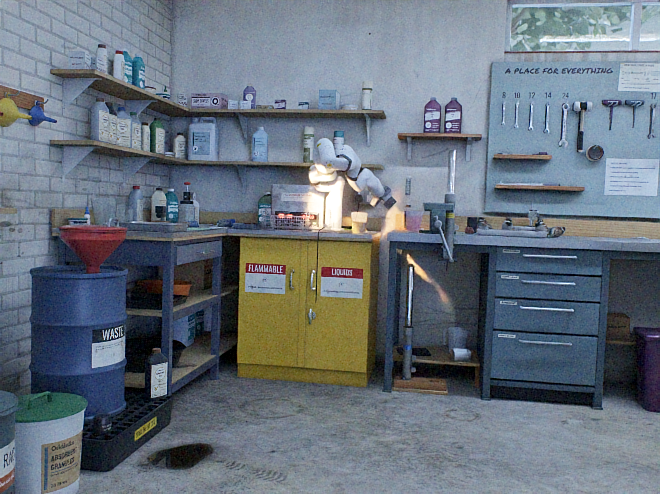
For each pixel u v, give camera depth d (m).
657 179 3.801
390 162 4.103
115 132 3.314
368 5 4.071
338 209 3.643
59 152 3.101
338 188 3.625
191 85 4.302
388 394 3.514
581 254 3.342
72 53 2.986
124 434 2.461
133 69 3.566
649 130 3.795
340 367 3.636
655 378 3.328
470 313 4.070
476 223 3.834
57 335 2.493
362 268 3.582
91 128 3.129
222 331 4.362
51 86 3.013
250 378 3.743
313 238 3.590
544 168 3.909
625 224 3.850
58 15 3.045
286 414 3.116
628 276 3.895
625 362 3.925
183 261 3.082
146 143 3.703
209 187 4.321
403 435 2.880
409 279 3.586
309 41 4.149
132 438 2.538
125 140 3.437
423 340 4.130
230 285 4.093
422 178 4.074
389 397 3.458
